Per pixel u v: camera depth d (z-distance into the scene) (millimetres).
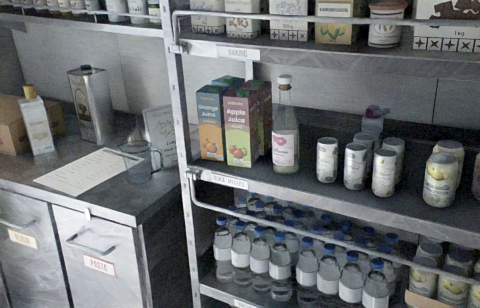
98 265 1632
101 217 1542
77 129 2089
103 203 1527
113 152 1857
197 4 1255
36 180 1682
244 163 1369
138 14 1586
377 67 1027
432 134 1470
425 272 1246
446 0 970
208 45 1213
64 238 1671
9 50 2256
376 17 1044
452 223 1093
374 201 1183
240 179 1329
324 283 1377
